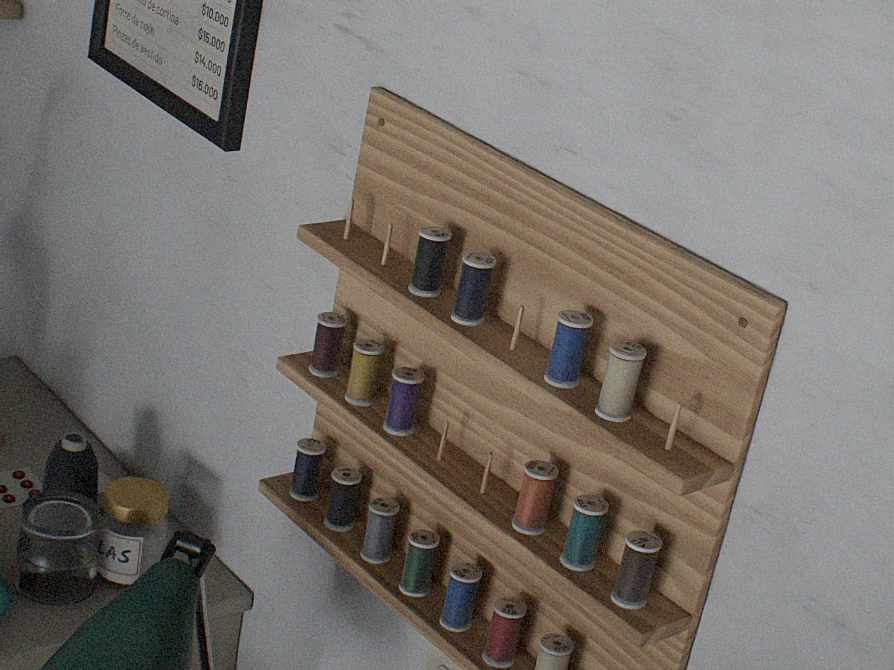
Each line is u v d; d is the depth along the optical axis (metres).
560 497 1.232
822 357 1.063
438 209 1.329
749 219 1.106
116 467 1.761
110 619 1.183
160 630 1.186
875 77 1.029
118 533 1.533
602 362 1.195
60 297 1.871
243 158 1.564
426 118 1.337
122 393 1.767
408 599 1.306
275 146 1.522
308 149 1.483
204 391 1.635
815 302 1.067
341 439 1.440
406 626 1.401
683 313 1.136
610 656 1.197
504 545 1.201
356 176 1.409
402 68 1.378
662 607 1.139
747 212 1.107
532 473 1.194
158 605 1.202
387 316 1.383
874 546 1.034
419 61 1.361
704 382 1.123
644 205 1.177
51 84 1.868
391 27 1.387
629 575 1.124
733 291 1.102
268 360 1.544
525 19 1.265
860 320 1.040
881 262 1.028
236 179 1.574
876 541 1.033
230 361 1.595
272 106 1.524
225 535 1.619
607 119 1.202
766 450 1.099
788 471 1.085
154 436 1.718
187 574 1.235
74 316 1.846
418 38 1.361
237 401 1.589
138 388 1.739
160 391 1.703
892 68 1.019
